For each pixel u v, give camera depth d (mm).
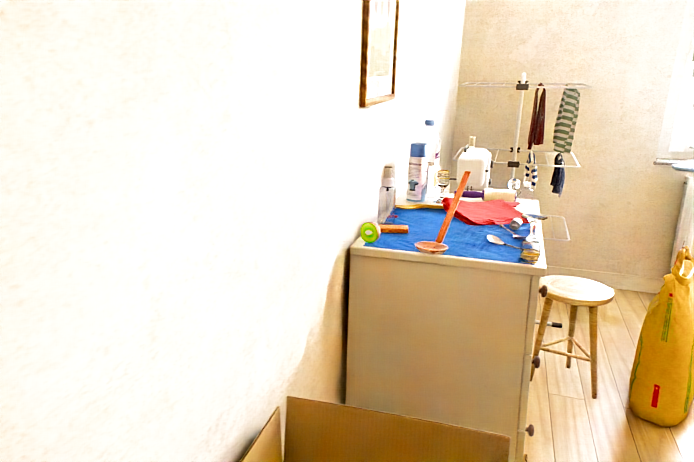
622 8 3708
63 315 596
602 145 3903
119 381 693
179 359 814
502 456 1050
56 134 565
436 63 2945
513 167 3291
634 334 3399
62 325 597
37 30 537
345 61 1436
